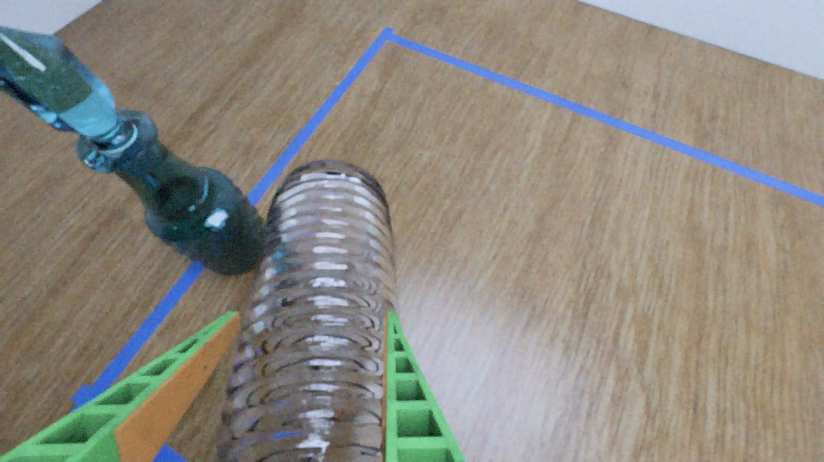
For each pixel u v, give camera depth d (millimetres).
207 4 573
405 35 550
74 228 399
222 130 463
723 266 393
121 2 571
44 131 457
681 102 499
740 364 349
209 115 473
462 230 407
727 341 358
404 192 427
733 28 525
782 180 445
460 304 370
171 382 107
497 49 540
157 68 509
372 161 446
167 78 501
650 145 465
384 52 532
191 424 318
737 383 342
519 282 381
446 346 351
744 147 466
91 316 358
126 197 417
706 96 505
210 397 328
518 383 338
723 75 524
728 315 370
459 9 579
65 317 357
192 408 324
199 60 518
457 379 339
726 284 384
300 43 537
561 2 592
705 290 381
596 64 529
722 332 362
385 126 471
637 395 335
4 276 374
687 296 378
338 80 505
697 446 318
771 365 349
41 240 392
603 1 578
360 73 512
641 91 507
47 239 393
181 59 518
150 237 396
